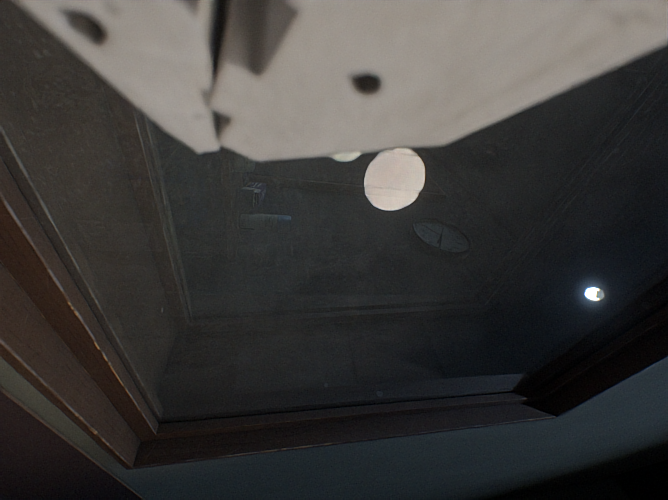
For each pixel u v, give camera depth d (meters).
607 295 0.577
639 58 1.063
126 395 0.377
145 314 0.482
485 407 0.651
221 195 0.836
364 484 0.957
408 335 0.769
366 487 1.003
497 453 0.937
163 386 0.562
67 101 0.277
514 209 1.576
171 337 0.621
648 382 0.625
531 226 0.721
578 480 2.321
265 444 0.519
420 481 1.096
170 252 0.502
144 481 0.563
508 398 0.647
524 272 0.767
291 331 0.712
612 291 0.569
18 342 0.236
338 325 0.753
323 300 0.810
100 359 0.316
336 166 1.725
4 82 0.213
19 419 0.320
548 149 1.398
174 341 0.637
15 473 0.425
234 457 0.545
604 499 2.414
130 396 0.381
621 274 0.556
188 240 1.002
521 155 1.549
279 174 1.500
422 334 0.781
